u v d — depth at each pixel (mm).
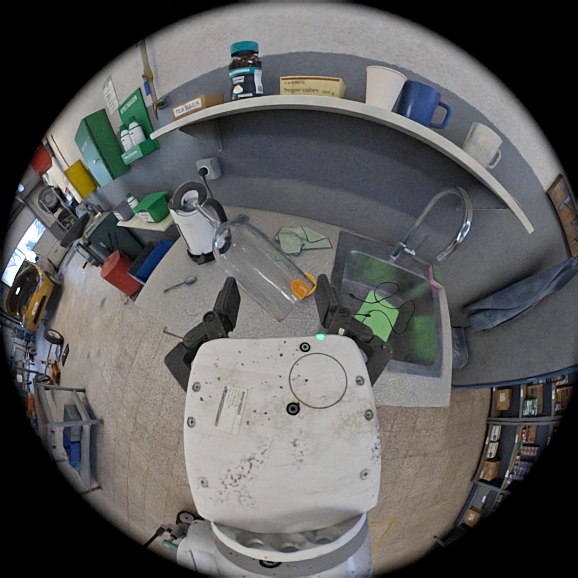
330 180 425
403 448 747
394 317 576
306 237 504
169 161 423
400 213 428
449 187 200
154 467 486
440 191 237
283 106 178
